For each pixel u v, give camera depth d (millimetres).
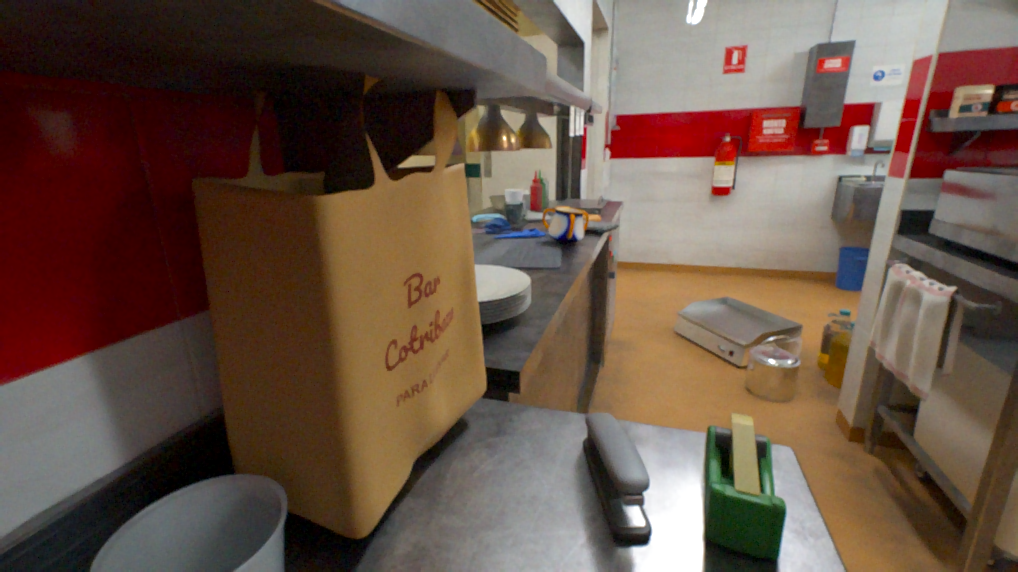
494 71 355
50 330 355
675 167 4305
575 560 406
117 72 324
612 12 3657
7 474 339
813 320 3262
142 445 425
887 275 1761
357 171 524
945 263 1412
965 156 1600
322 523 417
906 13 3542
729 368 2604
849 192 3688
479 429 594
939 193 1648
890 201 1757
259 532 445
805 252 4171
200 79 359
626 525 430
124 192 397
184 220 447
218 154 476
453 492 488
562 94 1465
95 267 380
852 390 1955
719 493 405
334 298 329
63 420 367
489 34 339
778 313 3404
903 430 1664
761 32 3835
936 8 1571
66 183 359
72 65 298
